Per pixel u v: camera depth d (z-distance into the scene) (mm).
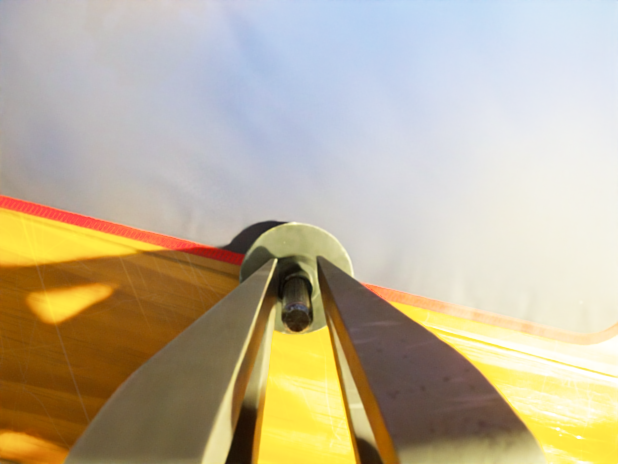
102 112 136
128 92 136
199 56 136
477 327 148
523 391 151
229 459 87
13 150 136
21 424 146
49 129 136
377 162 141
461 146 141
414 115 140
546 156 142
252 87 137
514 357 150
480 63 139
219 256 142
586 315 148
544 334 148
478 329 148
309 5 136
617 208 145
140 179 139
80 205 139
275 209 141
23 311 142
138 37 135
